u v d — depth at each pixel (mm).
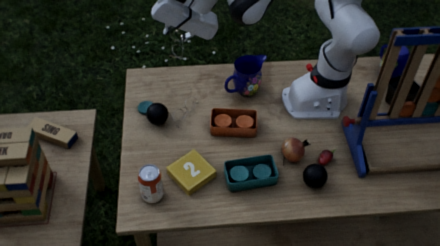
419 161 1496
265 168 1446
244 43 2805
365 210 1384
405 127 1587
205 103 1654
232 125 1586
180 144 1533
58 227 1533
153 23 2917
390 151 1520
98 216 2037
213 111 1587
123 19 2938
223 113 1595
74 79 2585
